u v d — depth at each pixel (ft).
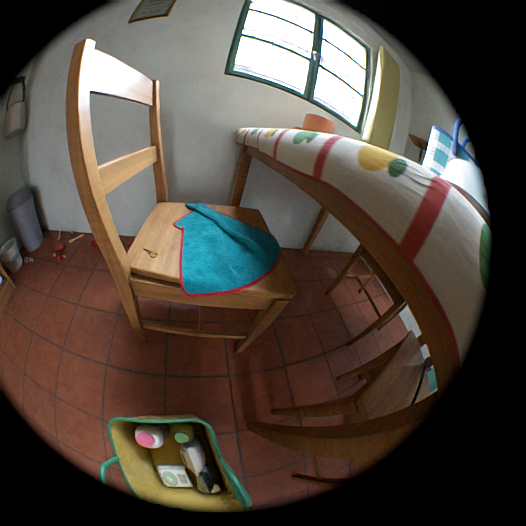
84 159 0.482
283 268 1.284
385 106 1.505
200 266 1.139
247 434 1.012
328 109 2.129
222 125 2.317
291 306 2.735
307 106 2.082
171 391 1.375
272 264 1.290
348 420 0.409
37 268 1.934
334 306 2.826
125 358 1.540
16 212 1.441
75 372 1.060
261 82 1.909
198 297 1.101
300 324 2.441
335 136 0.478
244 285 1.071
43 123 1.243
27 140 1.218
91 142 0.496
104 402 0.943
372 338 2.149
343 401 0.539
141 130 2.157
